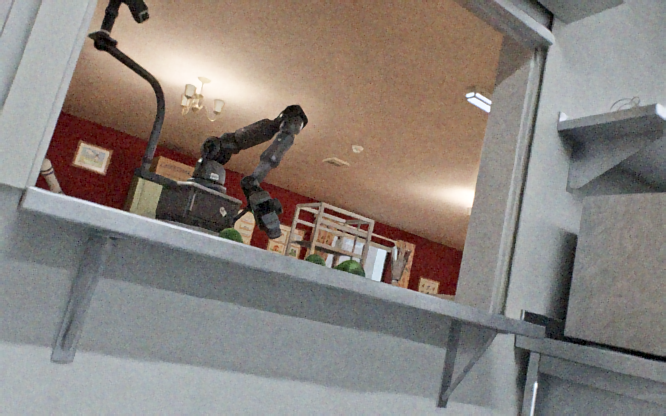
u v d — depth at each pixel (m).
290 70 3.635
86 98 5.537
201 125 5.540
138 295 0.843
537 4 1.377
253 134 1.642
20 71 0.726
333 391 1.037
